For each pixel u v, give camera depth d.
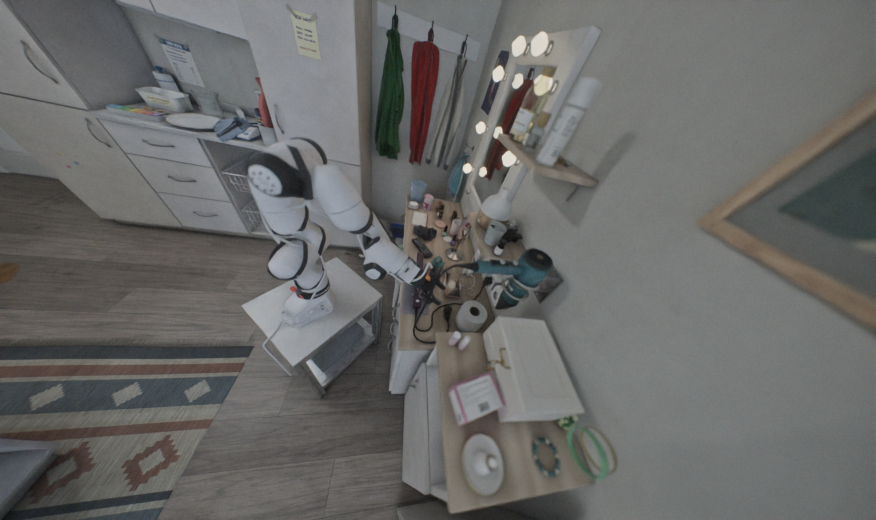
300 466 0.981
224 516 0.839
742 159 0.309
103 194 1.420
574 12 0.675
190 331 1.249
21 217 1.479
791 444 0.250
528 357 0.501
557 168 0.514
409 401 1.009
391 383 1.099
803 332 0.250
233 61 1.371
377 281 1.853
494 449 0.447
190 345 1.202
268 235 1.813
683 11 0.396
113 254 1.455
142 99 1.316
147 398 1.011
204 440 0.965
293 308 0.844
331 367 1.172
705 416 0.317
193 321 1.289
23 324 1.091
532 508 0.629
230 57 1.357
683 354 0.348
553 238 0.661
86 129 1.161
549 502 0.572
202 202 1.525
